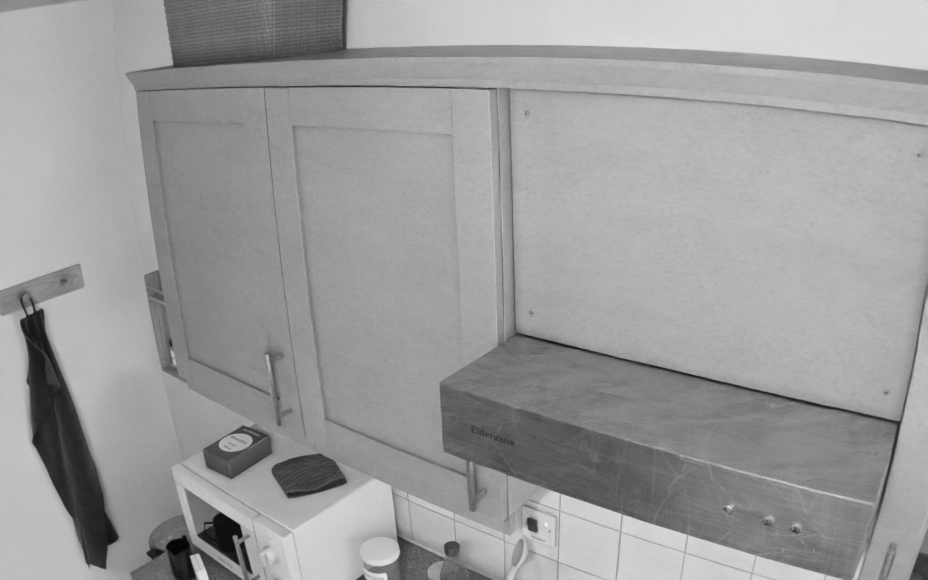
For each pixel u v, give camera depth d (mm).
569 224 1077
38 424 2097
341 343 1401
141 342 2516
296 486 1748
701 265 970
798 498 761
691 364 1019
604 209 1036
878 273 824
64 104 2128
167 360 2425
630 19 1212
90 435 2378
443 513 1846
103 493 2440
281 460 1870
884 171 788
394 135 1179
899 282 810
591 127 1012
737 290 948
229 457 1782
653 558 1488
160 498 2654
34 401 2088
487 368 1081
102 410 2411
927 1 908
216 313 1650
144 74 1535
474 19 1398
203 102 1455
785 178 868
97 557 2327
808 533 763
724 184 920
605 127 999
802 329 905
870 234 819
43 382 2102
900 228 793
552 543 1637
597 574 1594
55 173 2147
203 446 2568
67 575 2325
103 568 2346
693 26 1150
